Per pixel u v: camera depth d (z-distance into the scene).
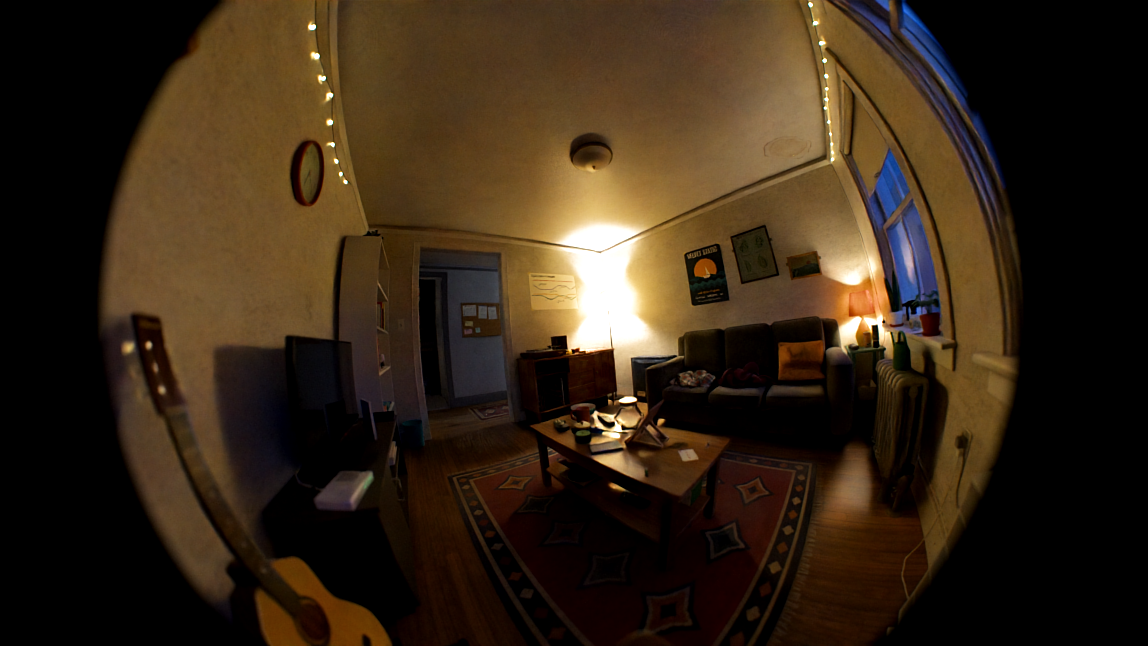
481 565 0.638
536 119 1.193
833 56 0.306
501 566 0.639
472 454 1.754
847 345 1.153
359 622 0.163
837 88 0.436
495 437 2.144
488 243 2.741
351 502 0.376
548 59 0.793
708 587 0.411
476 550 0.720
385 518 0.458
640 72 0.862
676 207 2.398
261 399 0.391
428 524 0.855
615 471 0.768
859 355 1.075
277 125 0.330
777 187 1.598
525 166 1.643
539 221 2.601
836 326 1.179
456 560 0.648
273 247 0.487
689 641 0.240
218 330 0.245
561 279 3.261
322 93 0.501
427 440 2.000
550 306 3.099
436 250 2.434
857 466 0.573
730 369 1.698
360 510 0.386
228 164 0.198
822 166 1.192
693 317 2.506
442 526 0.858
